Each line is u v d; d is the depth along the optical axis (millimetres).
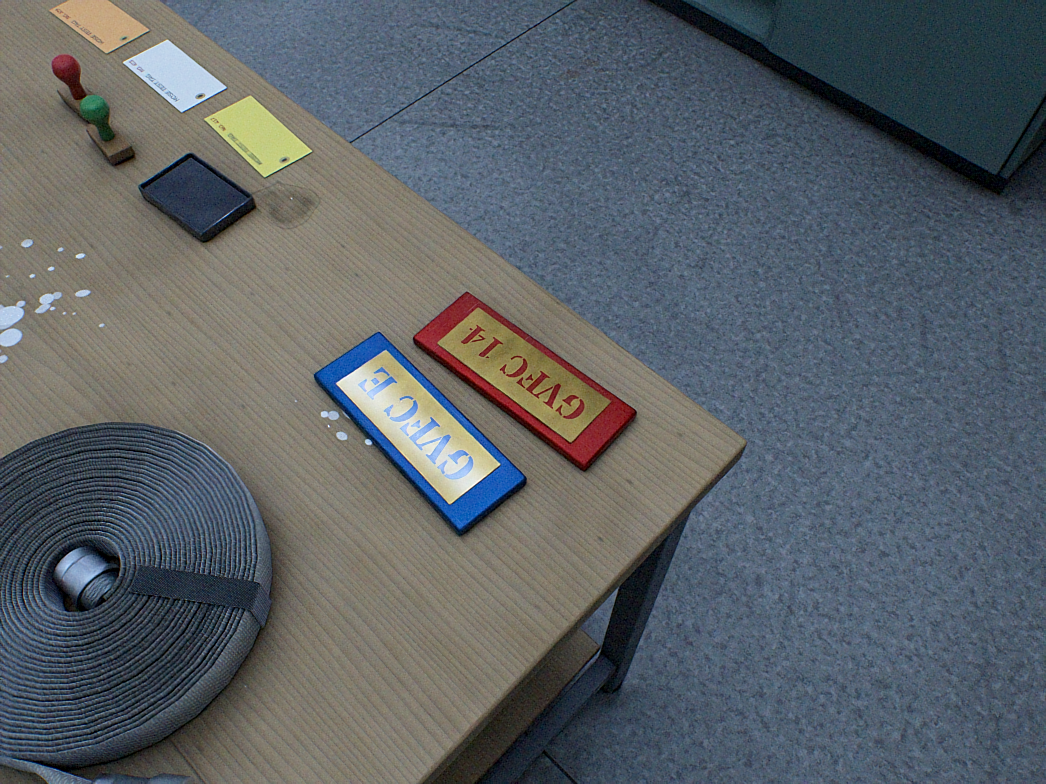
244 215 989
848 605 1590
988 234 2078
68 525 738
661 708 1490
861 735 1471
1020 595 1605
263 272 946
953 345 1904
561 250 2032
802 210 2110
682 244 2047
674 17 2505
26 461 768
